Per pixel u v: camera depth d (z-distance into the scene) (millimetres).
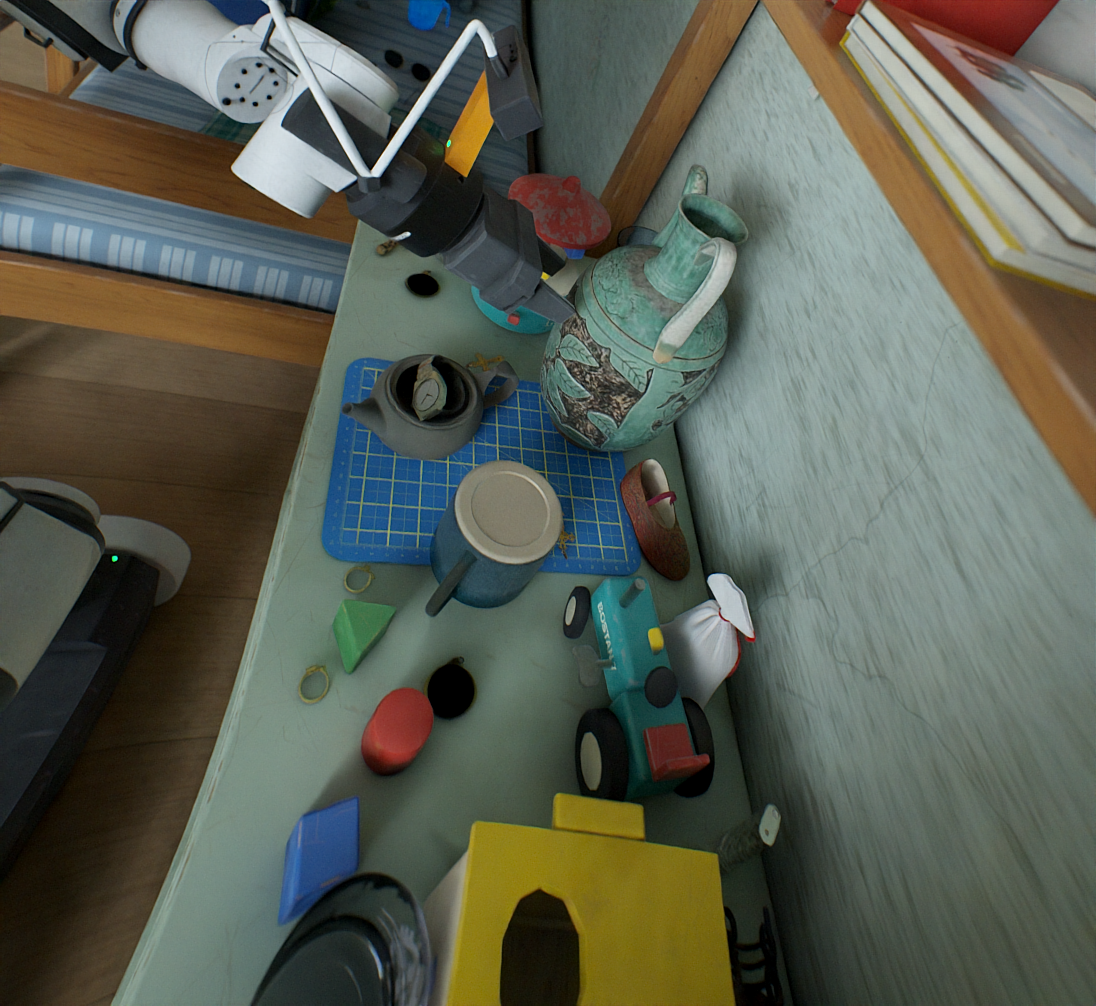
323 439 704
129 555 1066
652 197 1163
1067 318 278
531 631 652
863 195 685
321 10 1839
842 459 628
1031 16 539
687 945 449
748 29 991
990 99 349
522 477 662
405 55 1937
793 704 615
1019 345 261
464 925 415
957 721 480
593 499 773
